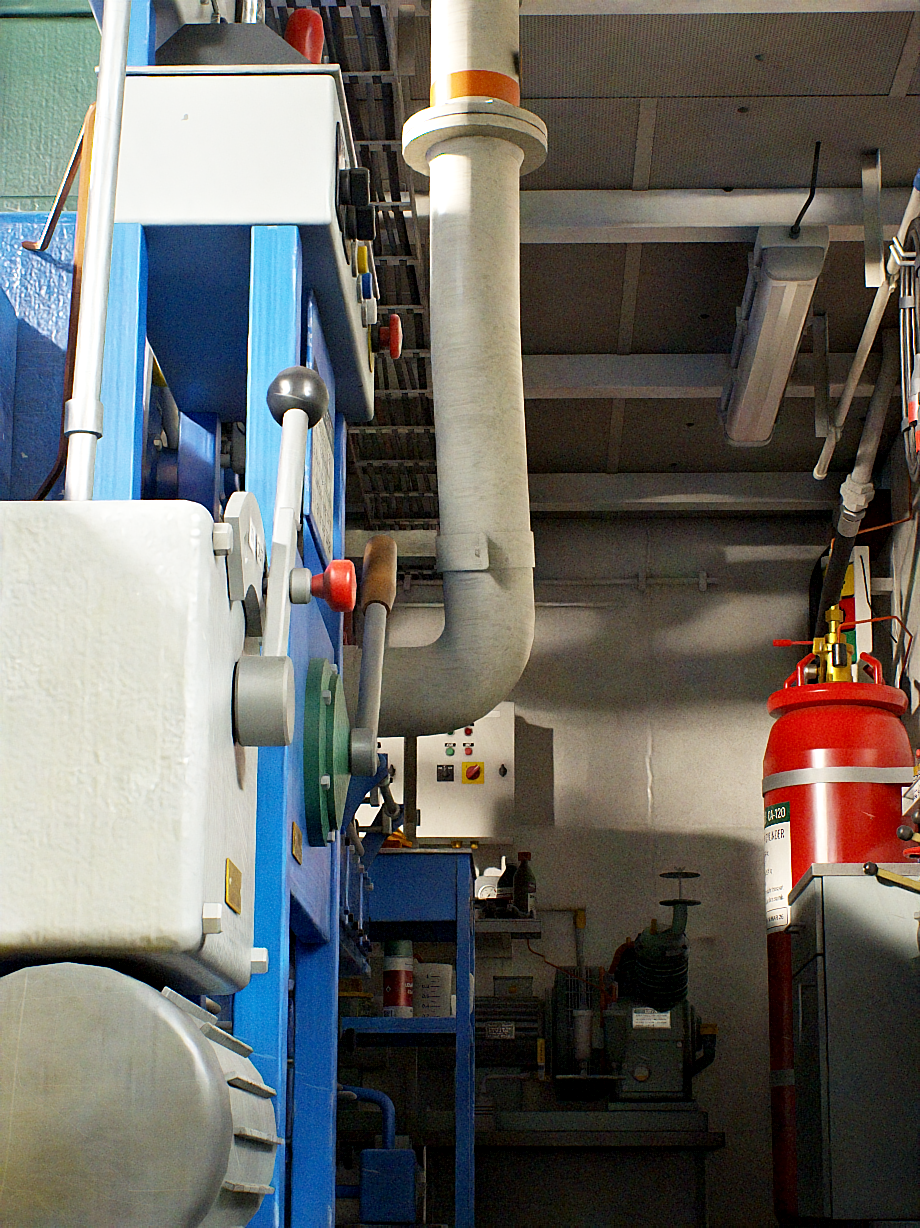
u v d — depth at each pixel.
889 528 7.465
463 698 2.812
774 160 5.433
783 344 5.809
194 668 1.303
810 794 6.670
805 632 8.084
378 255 5.417
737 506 7.704
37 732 1.295
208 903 1.288
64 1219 1.217
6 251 2.330
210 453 2.285
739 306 6.308
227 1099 1.268
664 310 6.337
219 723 1.354
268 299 1.845
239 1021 1.725
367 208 1.969
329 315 2.046
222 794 1.366
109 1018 1.239
